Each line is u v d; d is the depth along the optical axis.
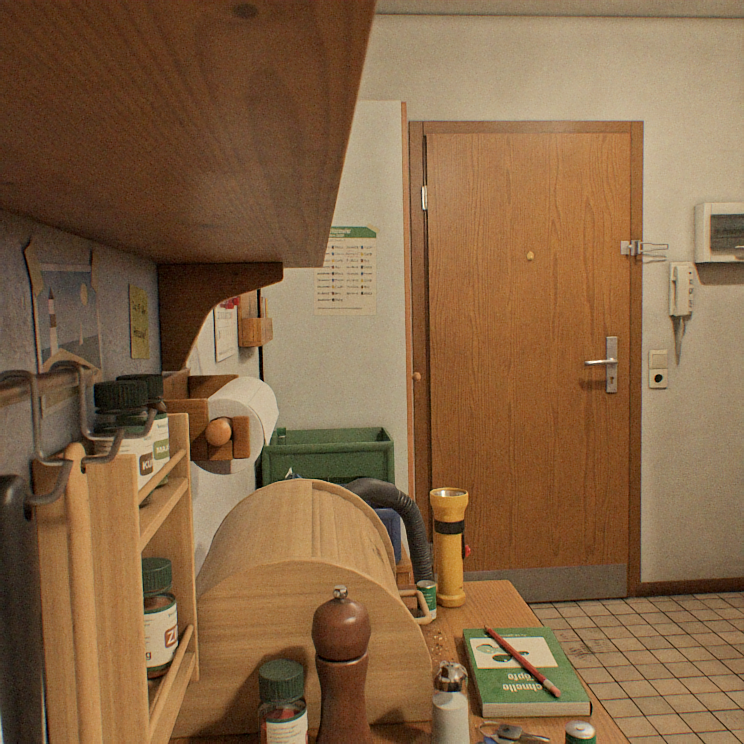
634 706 2.342
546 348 3.090
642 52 3.053
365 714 0.666
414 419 3.086
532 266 3.057
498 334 3.068
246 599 0.716
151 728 0.522
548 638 0.887
